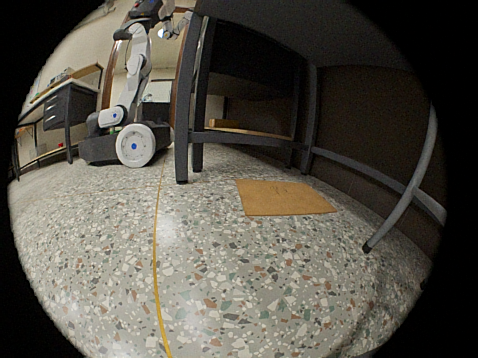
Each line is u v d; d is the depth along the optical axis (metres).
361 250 0.171
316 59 0.315
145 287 0.118
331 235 0.228
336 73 0.334
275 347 0.063
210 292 0.132
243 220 0.274
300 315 0.096
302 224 0.267
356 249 0.177
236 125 1.079
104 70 0.664
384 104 0.187
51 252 0.069
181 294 0.123
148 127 0.514
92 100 0.730
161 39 1.648
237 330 0.087
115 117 0.529
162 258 0.167
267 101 0.858
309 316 0.091
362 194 0.368
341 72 0.307
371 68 0.158
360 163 0.337
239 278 0.154
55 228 0.116
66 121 0.415
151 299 0.106
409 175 0.151
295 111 0.572
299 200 0.362
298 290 0.130
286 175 0.584
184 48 0.225
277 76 0.486
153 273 0.141
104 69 0.657
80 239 0.137
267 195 0.377
